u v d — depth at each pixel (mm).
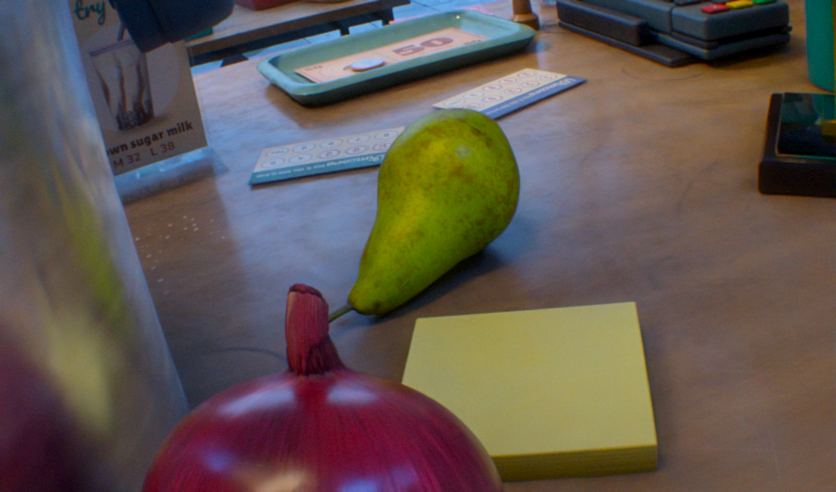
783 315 292
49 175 187
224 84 699
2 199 170
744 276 320
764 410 250
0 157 169
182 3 82
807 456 229
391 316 336
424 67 606
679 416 256
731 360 276
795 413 246
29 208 179
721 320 297
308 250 399
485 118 360
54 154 190
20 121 176
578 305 322
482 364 281
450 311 333
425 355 291
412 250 330
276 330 340
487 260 364
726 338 287
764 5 542
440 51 654
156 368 239
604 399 255
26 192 178
